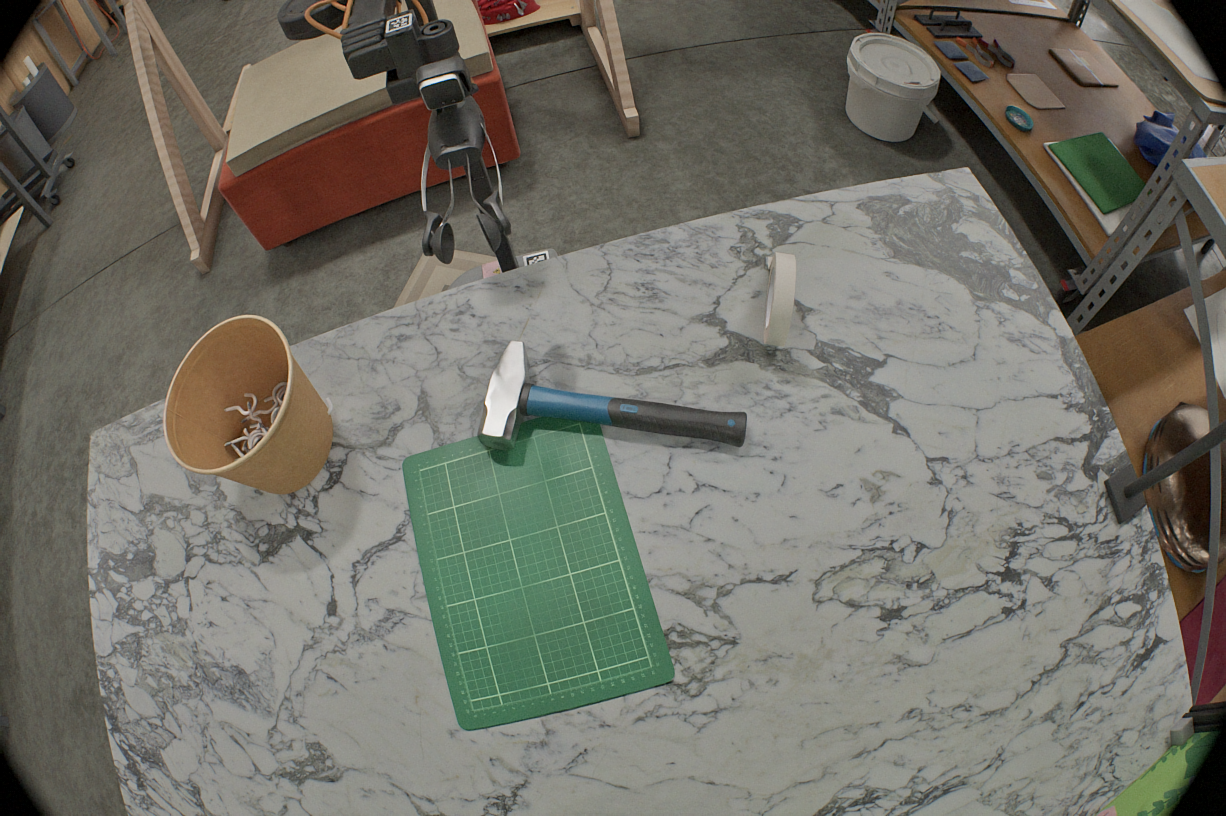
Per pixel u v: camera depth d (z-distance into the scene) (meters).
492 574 0.627
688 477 0.653
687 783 0.530
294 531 0.663
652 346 0.715
